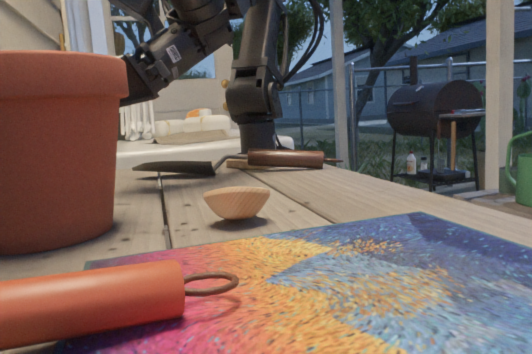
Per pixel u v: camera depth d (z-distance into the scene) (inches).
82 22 101.14
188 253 11.79
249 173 26.95
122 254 12.39
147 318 7.51
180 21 21.31
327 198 17.85
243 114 28.42
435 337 6.81
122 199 20.87
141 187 24.07
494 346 6.46
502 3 83.20
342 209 15.82
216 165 26.67
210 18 20.83
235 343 7.05
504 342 6.54
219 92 110.34
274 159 25.97
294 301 8.42
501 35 84.04
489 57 86.87
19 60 11.42
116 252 12.61
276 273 9.92
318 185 20.89
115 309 7.18
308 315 7.82
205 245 12.40
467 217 13.64
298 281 9.37
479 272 9.17
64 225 13.24
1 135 11.91
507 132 87.23
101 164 13.97
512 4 83.78
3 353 7.42
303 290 8.90
